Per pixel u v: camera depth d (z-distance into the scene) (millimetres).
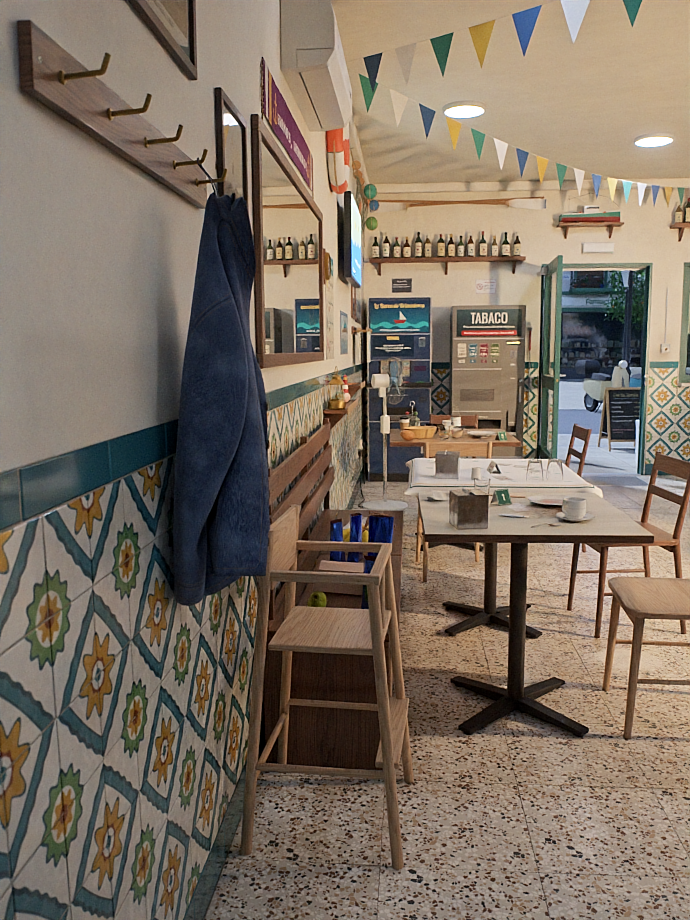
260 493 1468
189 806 1637
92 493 1132
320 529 3665
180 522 1455
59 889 1019
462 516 2401
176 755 1544
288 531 2101
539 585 4228
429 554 4889
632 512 6078
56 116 1005
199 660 1714
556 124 5592
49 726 996
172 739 1517
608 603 3918
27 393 935
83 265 1095
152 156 1325
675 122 5533
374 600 1872
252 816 1968
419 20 3797
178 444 1457
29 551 942
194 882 1674
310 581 1894
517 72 4527
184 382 1441
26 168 927
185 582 1463
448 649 3339
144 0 1284
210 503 1426
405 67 3697
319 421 4001
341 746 2378
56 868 1011
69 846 1050
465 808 2174
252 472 1459
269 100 2484
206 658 1775
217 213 1423
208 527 1518
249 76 2217
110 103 1136
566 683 2985
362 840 2034
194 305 1435
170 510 1504
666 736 2564
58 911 1016
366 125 5603
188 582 1461
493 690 2828
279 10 2716
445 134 5851
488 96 4963
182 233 1573
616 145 6175
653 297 7595
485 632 3535
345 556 3184
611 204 7505
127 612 1273
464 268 7709
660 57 4281
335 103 3184
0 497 873
